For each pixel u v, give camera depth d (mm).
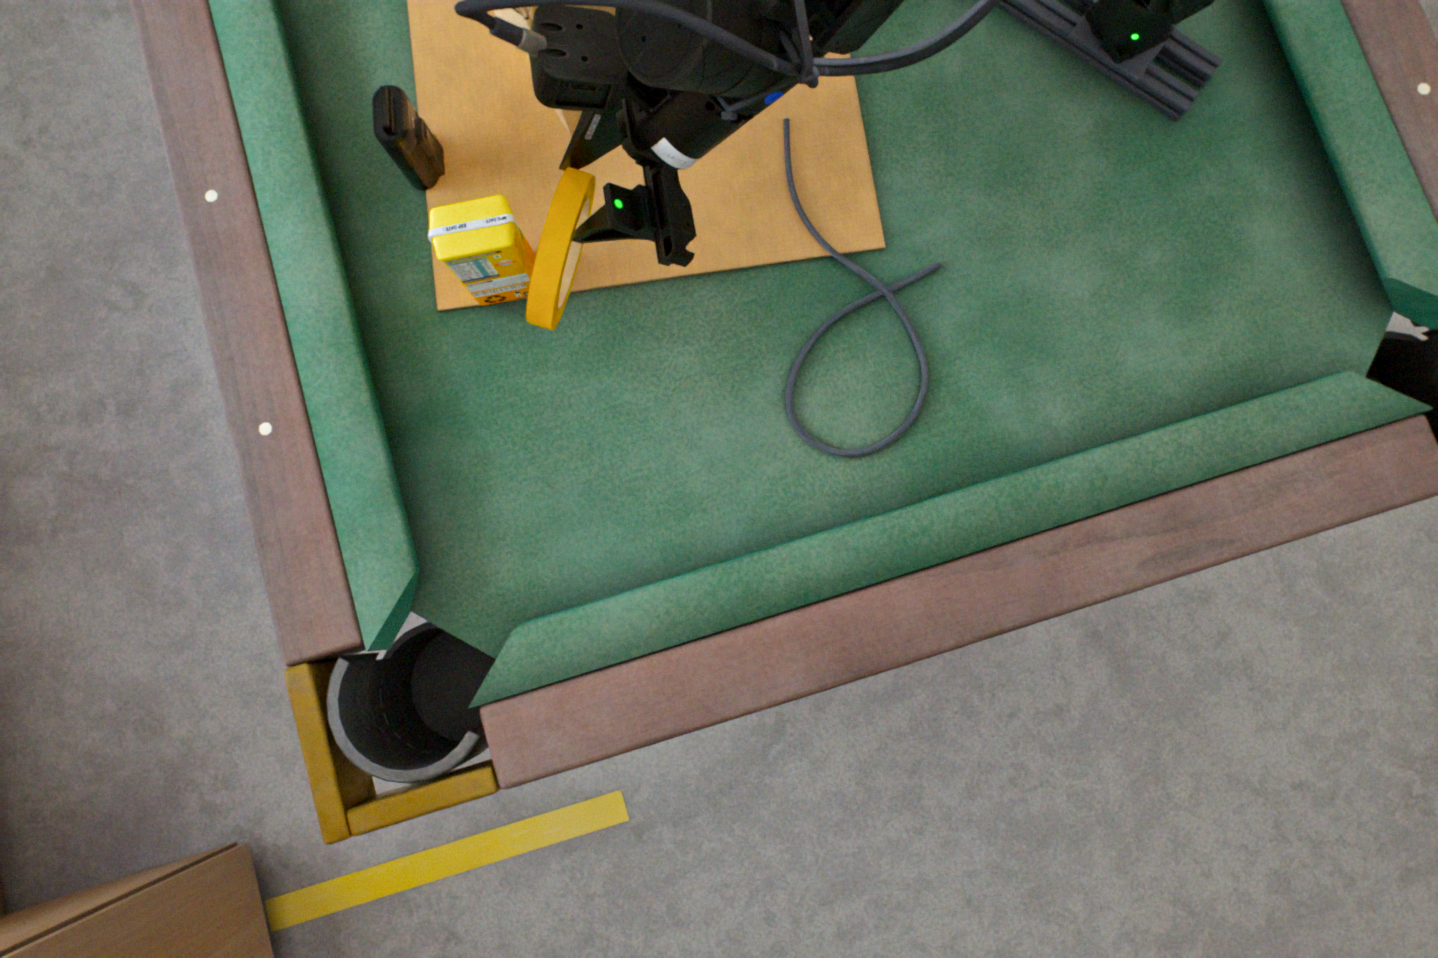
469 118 771
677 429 738
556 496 730
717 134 520
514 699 664
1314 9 746
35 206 1608
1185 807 1466
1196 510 684
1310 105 743
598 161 766
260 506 683
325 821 651
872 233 757
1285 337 750
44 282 1588
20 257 1595
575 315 751
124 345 1572
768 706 664
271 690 1489
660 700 663
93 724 1481
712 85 449
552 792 1468
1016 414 740
